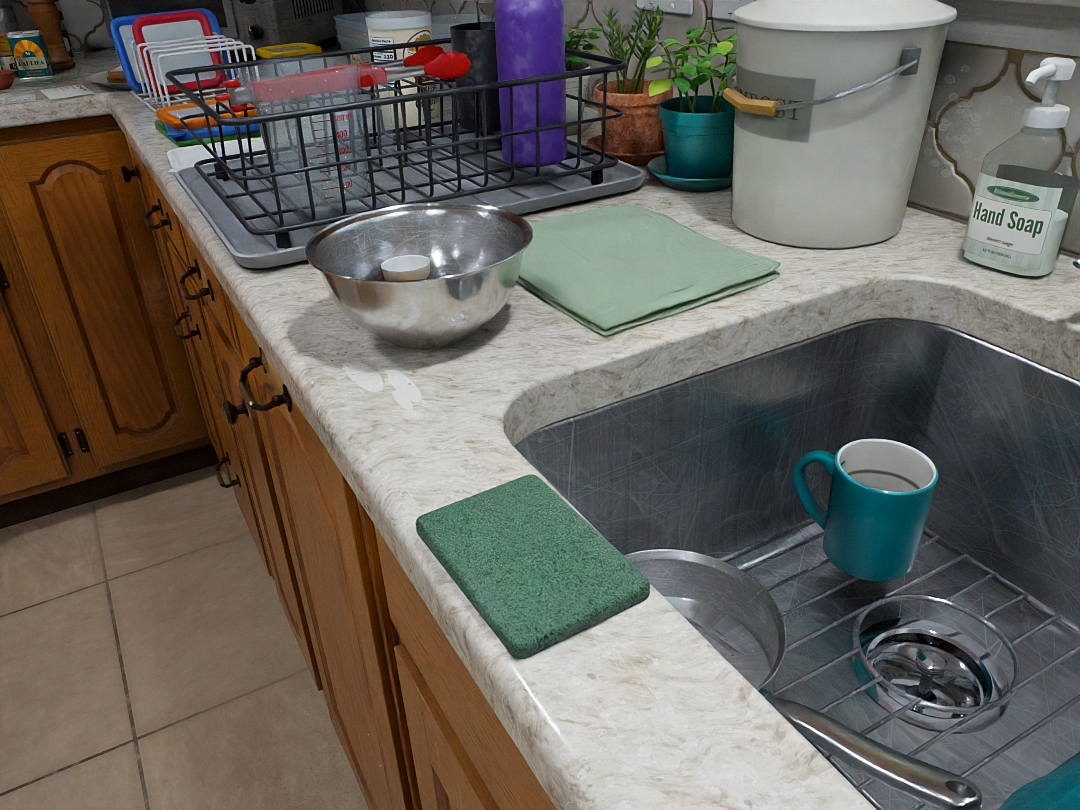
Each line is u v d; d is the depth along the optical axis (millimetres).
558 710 349
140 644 1635
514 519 443
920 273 721
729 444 720
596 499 668
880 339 752
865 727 632
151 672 1574
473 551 422
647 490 694
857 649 658
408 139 1145
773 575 773
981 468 732
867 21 668
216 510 1990
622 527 698
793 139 733
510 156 871
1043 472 682
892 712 641
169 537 1911
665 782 319
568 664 370
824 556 792
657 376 643
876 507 678
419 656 576
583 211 870
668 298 673
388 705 773
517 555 418
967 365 716
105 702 1518
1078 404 640
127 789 1365
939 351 735
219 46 1554
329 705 1247
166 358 1884
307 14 1853
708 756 328
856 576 720
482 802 537
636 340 634
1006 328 675
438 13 1721
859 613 696
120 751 1428
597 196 915
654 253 753
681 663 368
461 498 475
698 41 954
